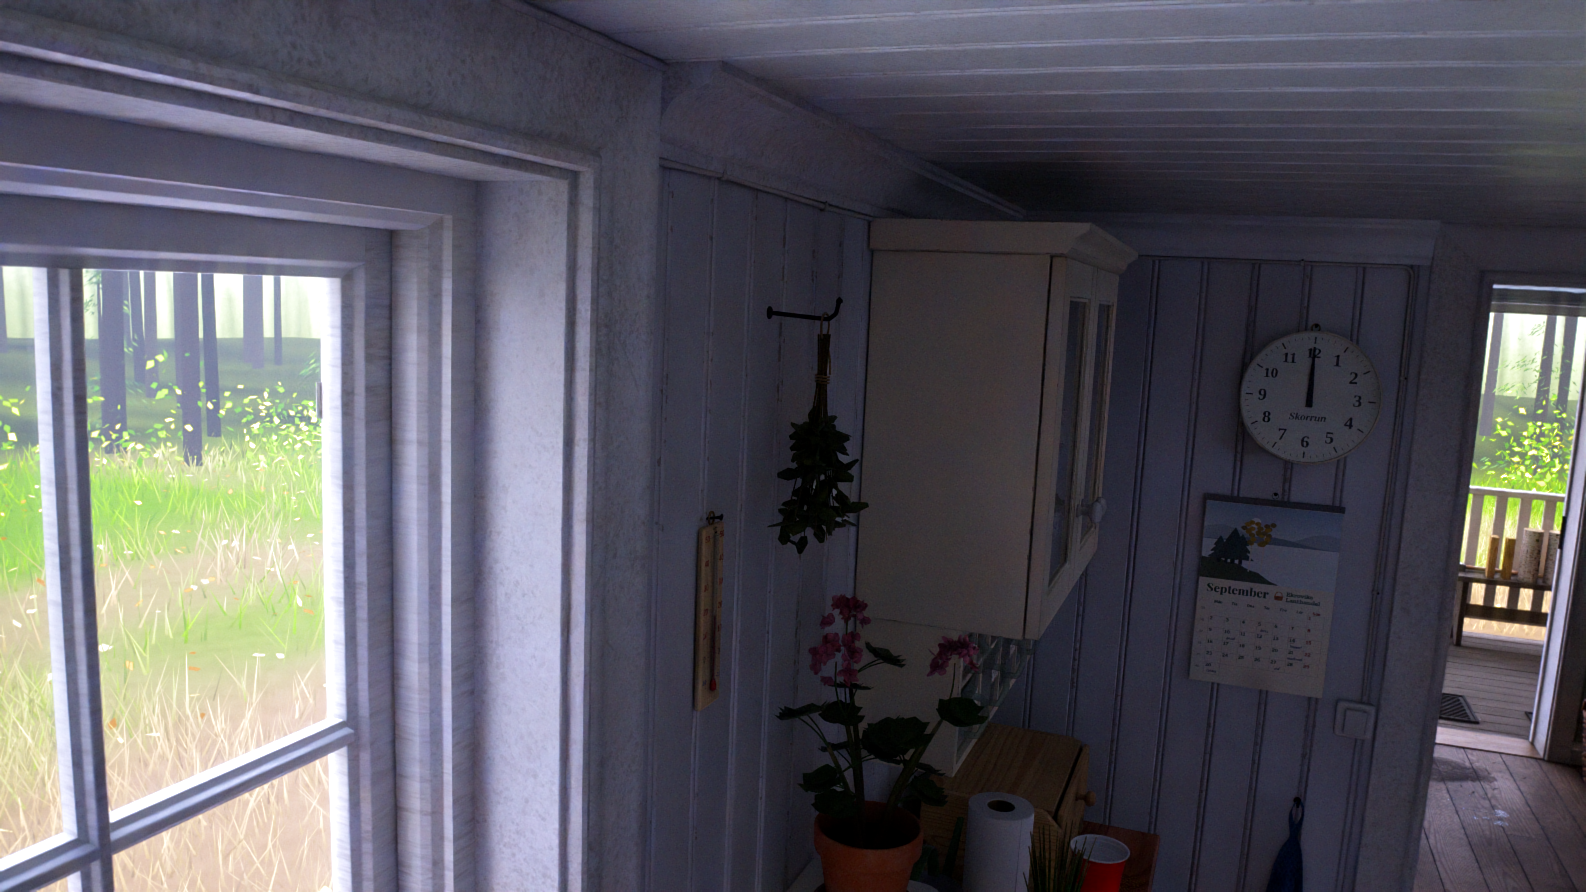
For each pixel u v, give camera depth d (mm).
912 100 1003
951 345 1444
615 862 939
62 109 528
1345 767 2025
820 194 1255
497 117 707
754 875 1283
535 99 741
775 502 1243
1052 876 1780
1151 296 2070
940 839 1846
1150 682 2145
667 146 922
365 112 597
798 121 1048
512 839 898
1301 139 1100
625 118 848
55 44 434
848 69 882
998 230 1386
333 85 582
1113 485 2133
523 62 723
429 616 859
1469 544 6516
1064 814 1784
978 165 1446
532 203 825
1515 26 639
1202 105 952
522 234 831
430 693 868
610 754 916
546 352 834
